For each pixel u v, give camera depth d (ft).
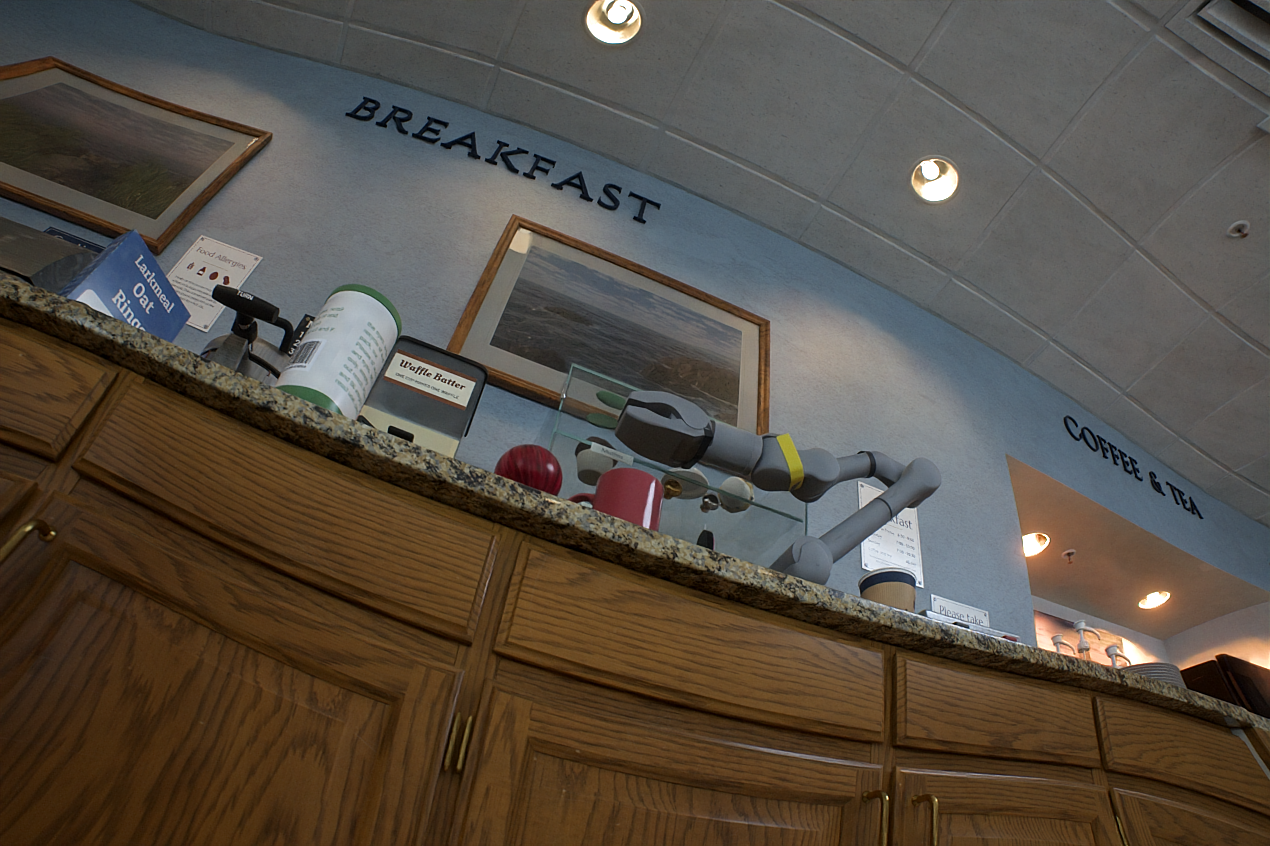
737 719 2.272
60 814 1.283
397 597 2.014
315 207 5.666
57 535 1.602
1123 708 2.960
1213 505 10.264
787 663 2.405
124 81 5.671
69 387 1.860
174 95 5.835
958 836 2.181
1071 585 9.660
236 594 1.788
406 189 6.250
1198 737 3.072
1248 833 2.779
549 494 2.371
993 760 2.536
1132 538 8.567
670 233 7.408
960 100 6.524
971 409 7.854
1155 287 7.613
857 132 7.121
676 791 1.997
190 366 2.060
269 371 2.992
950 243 7.949
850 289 8.246
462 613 2.071
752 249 7.866
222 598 1.759
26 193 4.345
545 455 2.528
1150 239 7.117
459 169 6.727
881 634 2.660
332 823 1.537
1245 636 9.555
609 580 2.342
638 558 2.428
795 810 2.083
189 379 2.061
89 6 6.171
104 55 5.787
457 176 6.646
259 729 1.593
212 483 1.945
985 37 5.883
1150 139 6.192
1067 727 2.723
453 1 6.475
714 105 7.181
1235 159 6.159
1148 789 2.772
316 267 5.283
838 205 7.875
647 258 6.981
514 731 1.910
